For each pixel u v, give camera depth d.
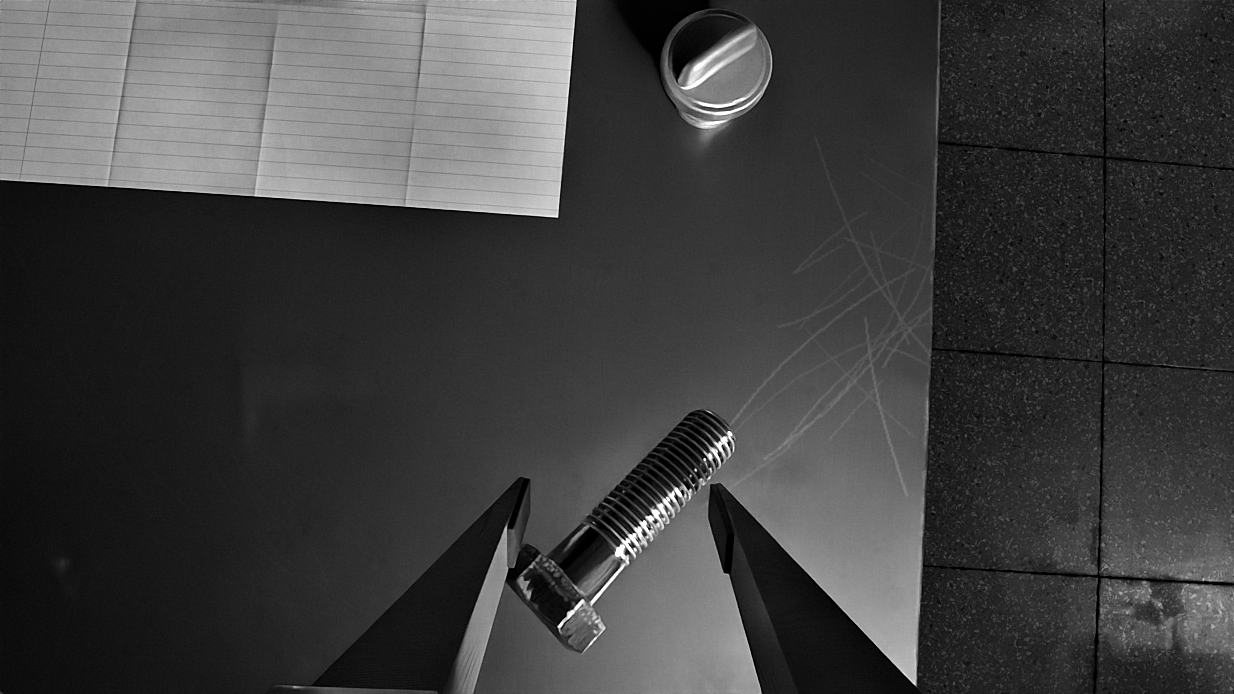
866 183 0.324
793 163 0.324
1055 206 1.186
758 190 0.323
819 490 0.312
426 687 0.105
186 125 0.322
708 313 0.318
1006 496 1.144
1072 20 1.215
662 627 0.306
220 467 0.310
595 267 0.320
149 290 0.317
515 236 0.320
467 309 0.317
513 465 0.312
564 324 0.317
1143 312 1.172
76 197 0.320
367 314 0.317
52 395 0.312
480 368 0.315
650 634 0.306
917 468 0.313
